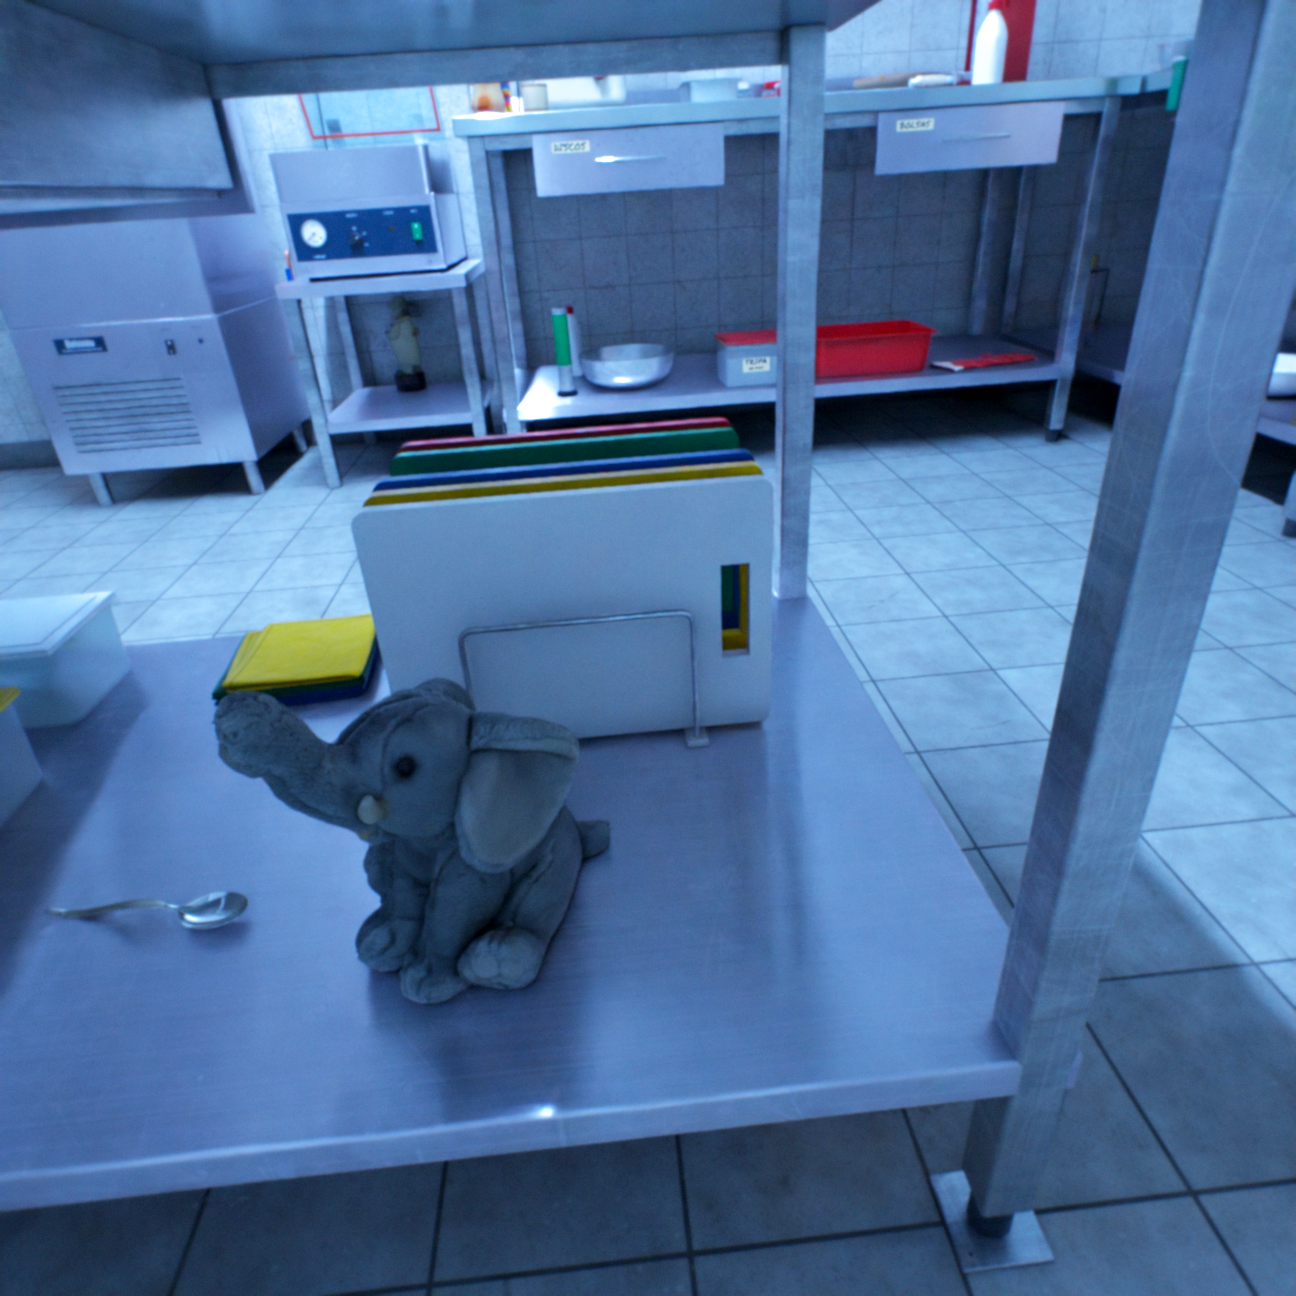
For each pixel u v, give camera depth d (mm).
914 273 2864
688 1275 634
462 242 2622
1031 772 1136
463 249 2631
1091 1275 619
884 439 2614
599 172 2036
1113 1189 670
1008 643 1448
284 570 1943
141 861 753
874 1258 637
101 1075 565
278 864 739
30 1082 564
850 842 721
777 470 1084
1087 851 450
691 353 2930
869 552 1834
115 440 2344
